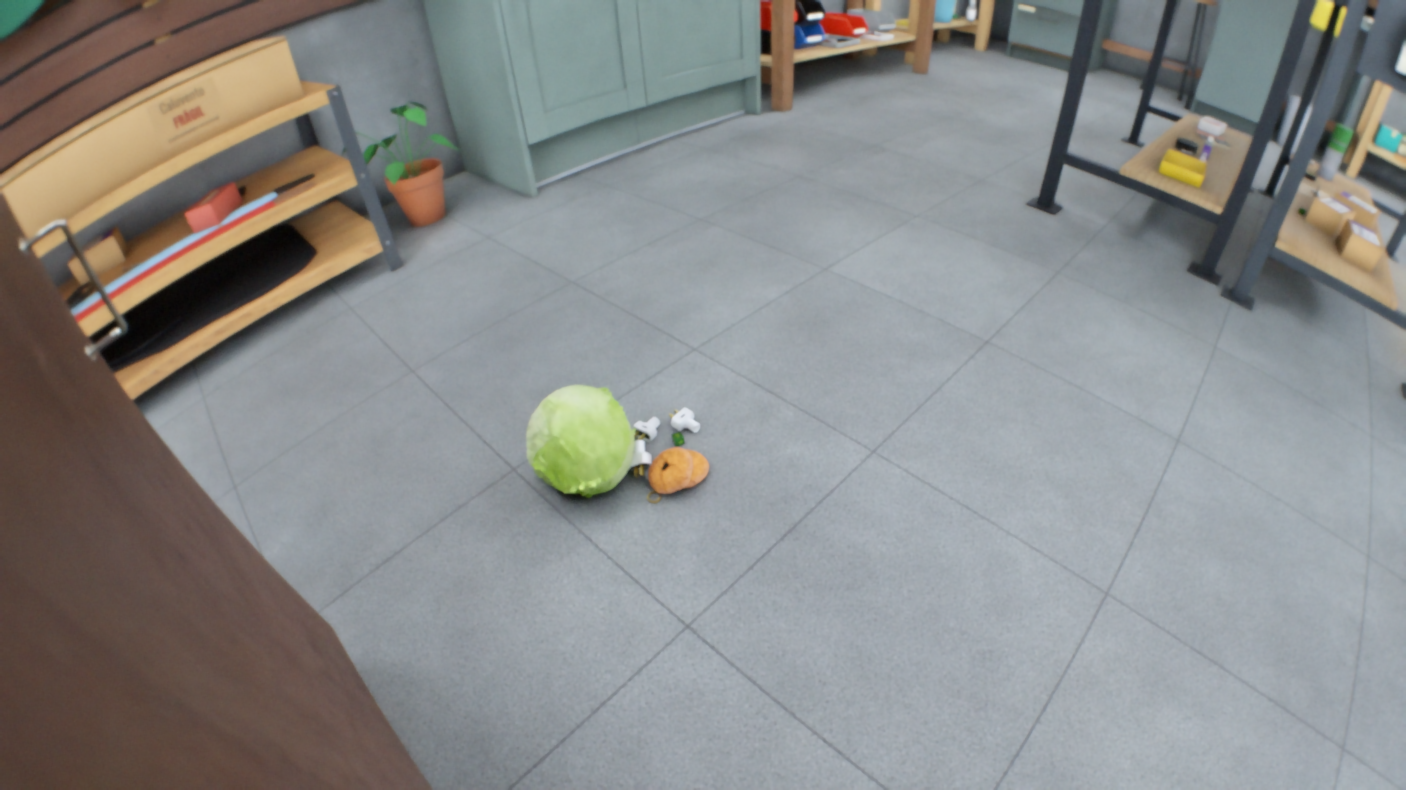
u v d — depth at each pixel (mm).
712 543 832
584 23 1443
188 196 1209
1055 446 953
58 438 211
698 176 1694
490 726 658
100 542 211
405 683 688
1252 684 667
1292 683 661
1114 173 1391
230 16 1025
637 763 636
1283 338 1202
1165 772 606
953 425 984
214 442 983
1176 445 957
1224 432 981
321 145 1436
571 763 633
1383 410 1042
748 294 1246
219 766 203
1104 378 1073
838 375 1068
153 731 170
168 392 1103
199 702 223
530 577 795
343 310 1272
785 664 715
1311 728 618
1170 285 1328
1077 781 609
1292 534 825
